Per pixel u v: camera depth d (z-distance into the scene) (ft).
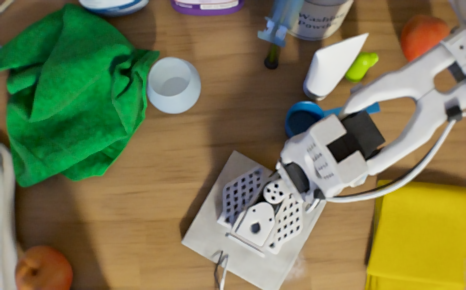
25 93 1.771
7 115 1.747
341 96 1.855
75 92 1.722
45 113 1.699
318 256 1.730
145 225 1.757
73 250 1.737
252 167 1.756
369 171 0.980
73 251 1.736
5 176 1.727
